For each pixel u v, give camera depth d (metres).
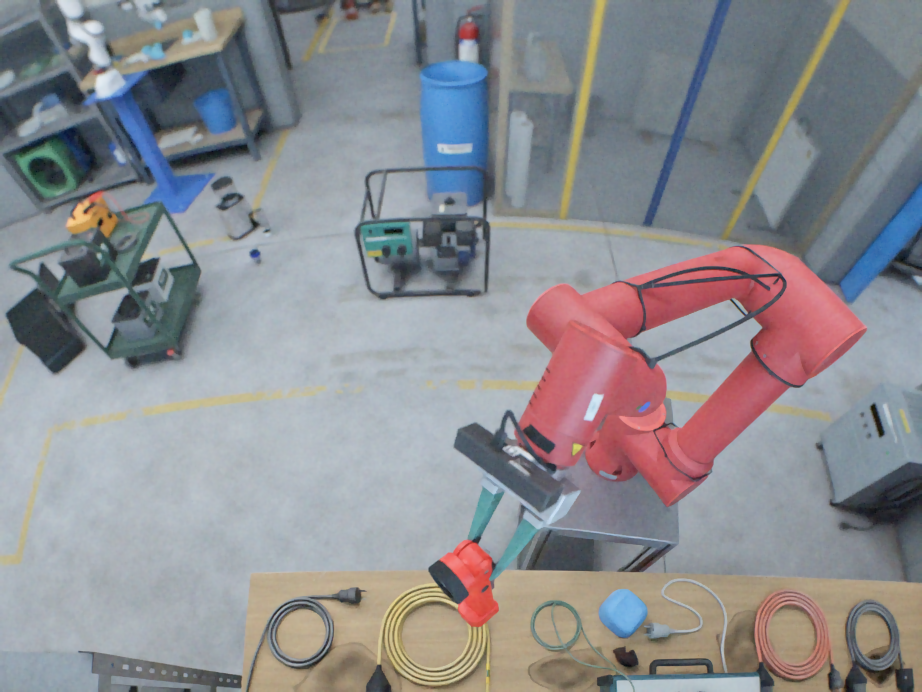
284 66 2.324
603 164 2.551
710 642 1.041
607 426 0.983
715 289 0.538
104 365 2.294
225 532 2.068
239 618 1.994
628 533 1.090
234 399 2.203
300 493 2.093
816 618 1.031
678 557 2.009
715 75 2.069
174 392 2.228
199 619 1.996
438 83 1.670
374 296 2.308
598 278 2.316
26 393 2.292
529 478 0.443
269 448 2.141
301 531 2.059
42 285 1.550
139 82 1.877
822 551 2.006
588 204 2.453
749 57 2.008
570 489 0.512
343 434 2.144
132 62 1.782
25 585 2.051
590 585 1.070
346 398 2.181
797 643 1.036
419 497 2.076
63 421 2.231
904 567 1.979
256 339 2.275
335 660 1.049
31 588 2.046
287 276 2.363
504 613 1.062
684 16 1.840
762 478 2.077
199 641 1.978
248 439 2.155
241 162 2.651
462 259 2.122
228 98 2.246
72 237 1.527
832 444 1.957
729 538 2.022
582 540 1.767
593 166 2.545
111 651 1.977
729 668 1.029
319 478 2.104
